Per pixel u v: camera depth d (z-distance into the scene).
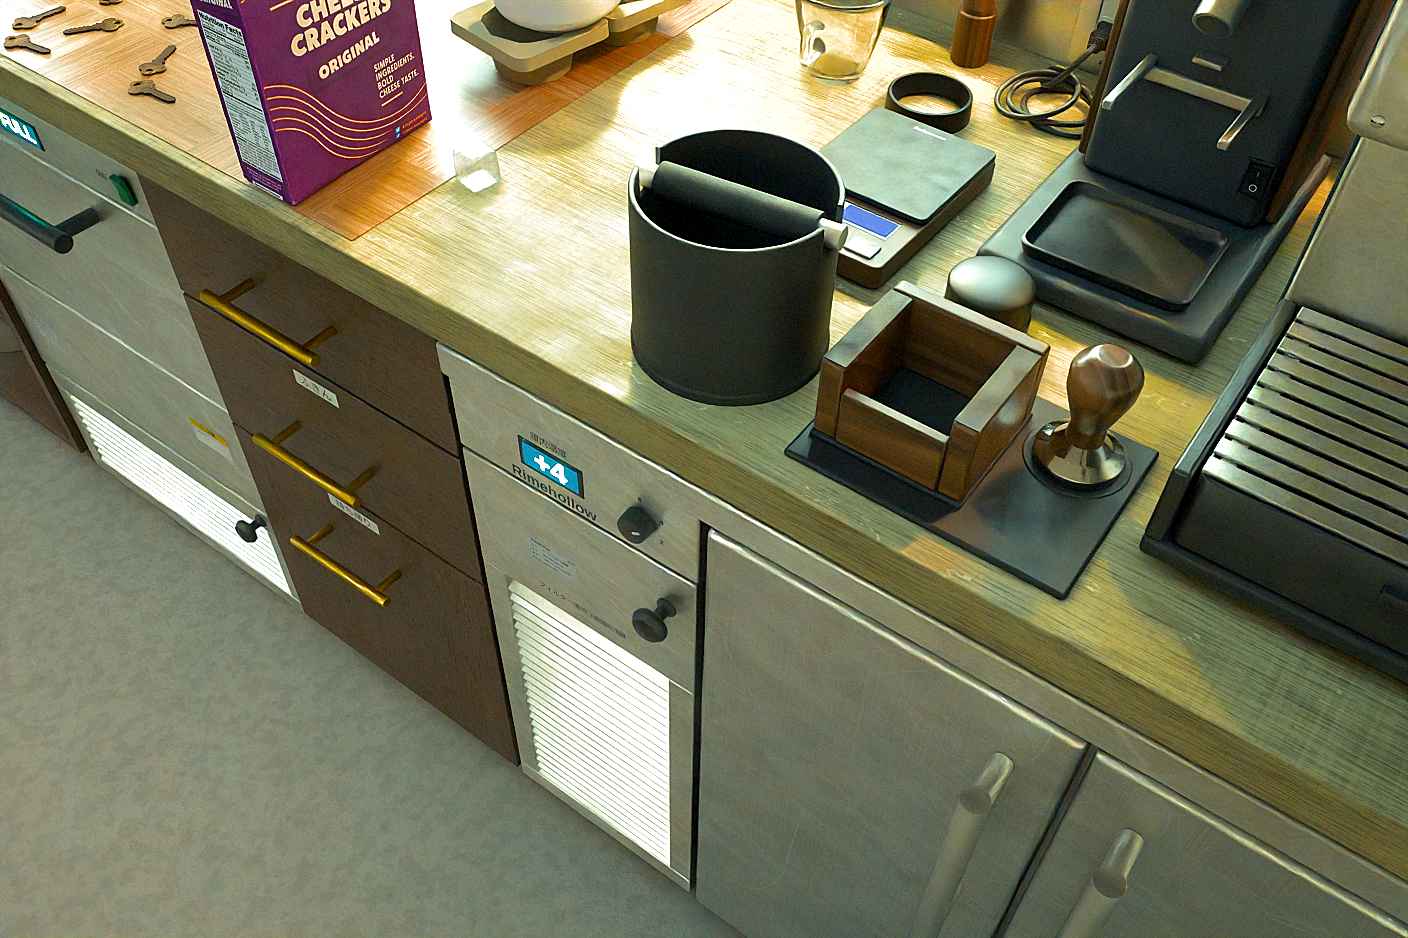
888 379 0.819
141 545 1.843
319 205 0.961
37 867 1.494
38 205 1.369
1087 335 0.875
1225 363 0.858
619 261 0.922
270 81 0.882
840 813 1.042
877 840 1.030
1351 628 0.662
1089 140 0.954
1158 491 0.772
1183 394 0.835
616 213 0.965
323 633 1.741
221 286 1.178
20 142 1.291
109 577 1.801
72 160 1.236
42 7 1.172
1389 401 0.702
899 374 0.828
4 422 2.015
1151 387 0.839
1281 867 0.736
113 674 1.686
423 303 0.896
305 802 1.561
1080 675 0.700
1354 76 0.898
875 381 0.797
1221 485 0.657
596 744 1.306
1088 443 0.754
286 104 0.903
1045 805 0.847
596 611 1.101
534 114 1.060
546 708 1.322
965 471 0.728
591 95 1.086
